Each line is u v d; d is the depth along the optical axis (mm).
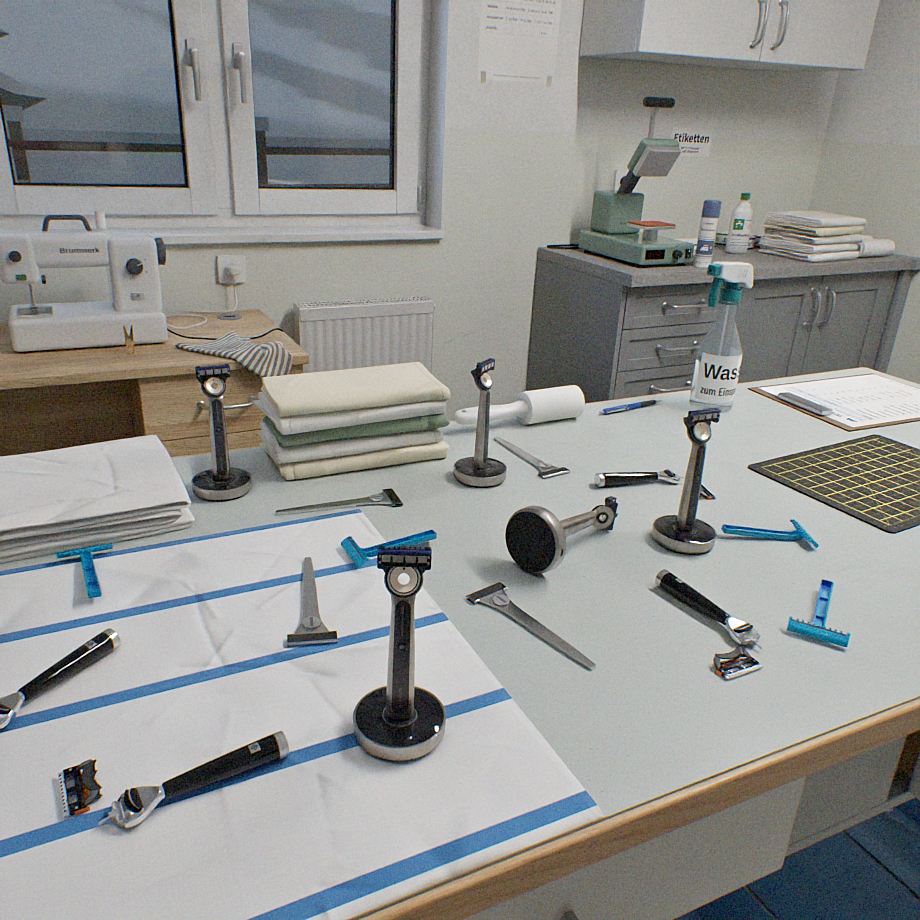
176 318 2384
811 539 920
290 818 543
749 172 3269
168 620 742
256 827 535
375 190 2732
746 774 603
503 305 2991
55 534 845
